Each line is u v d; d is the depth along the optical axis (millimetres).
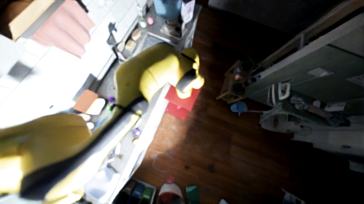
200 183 1512
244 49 2139
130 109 183
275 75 1131
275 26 2174
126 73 196
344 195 1616
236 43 2160
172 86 995
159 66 218
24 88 456
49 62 501
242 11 2146
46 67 498
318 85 1047
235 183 1545
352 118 1259
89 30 563
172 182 1489
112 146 194
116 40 825
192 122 1710
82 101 668
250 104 1861
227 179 1550
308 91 1167
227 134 1706
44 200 135
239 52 2112
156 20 1020
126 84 191
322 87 1052
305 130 1585
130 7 833
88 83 736
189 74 310
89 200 651
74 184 156
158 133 1631
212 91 1866
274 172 1621
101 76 807
